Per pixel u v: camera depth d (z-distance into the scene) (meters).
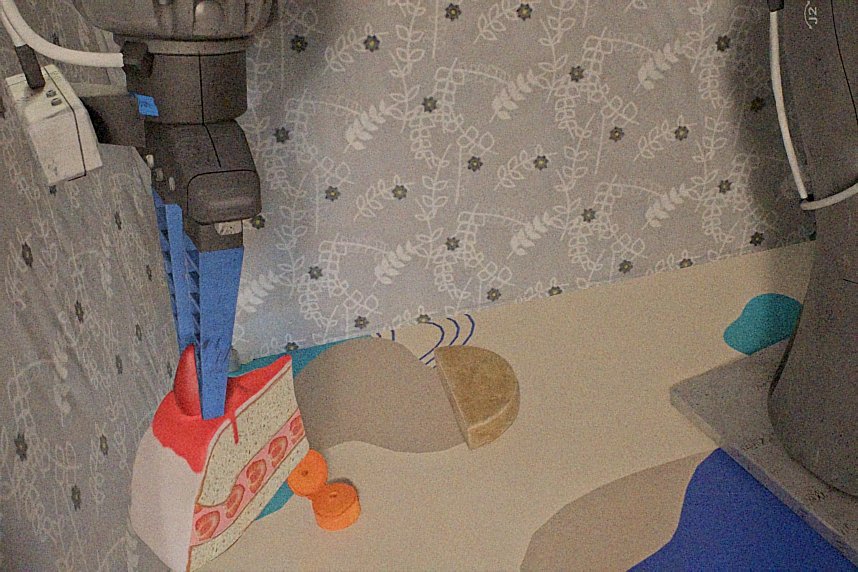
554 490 0.813
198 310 0.436
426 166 0.997
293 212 1.004
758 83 0.995
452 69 0.953
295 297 1.051
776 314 0.978
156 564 0.771
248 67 0.929
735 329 0.968
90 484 0.663
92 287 0.744
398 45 0.936
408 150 0.987
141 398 0.814
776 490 0.758
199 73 0.403
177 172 0.397
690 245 1.076
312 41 0.925
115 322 0.783
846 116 0.647
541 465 0.843
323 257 1.032
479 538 0.780
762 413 0.826
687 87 0.989
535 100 0.977
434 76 0.954
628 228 1.057
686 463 0.813
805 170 1.048
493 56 0.951
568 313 1.048
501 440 0.882
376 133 0.974
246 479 0.499
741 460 0.794
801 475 0.755
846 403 0.717
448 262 1.052
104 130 0.407
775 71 0.711
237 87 0.420
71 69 0.794
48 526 0.582
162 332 0.919
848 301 0.699
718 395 0.857
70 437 0.643
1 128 0.625
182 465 0.474
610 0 0.938
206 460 0.468
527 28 0.942
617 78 0.976
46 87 0.407
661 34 0.960
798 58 0.662
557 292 1.085
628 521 0.768
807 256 1.063
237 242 0.415
